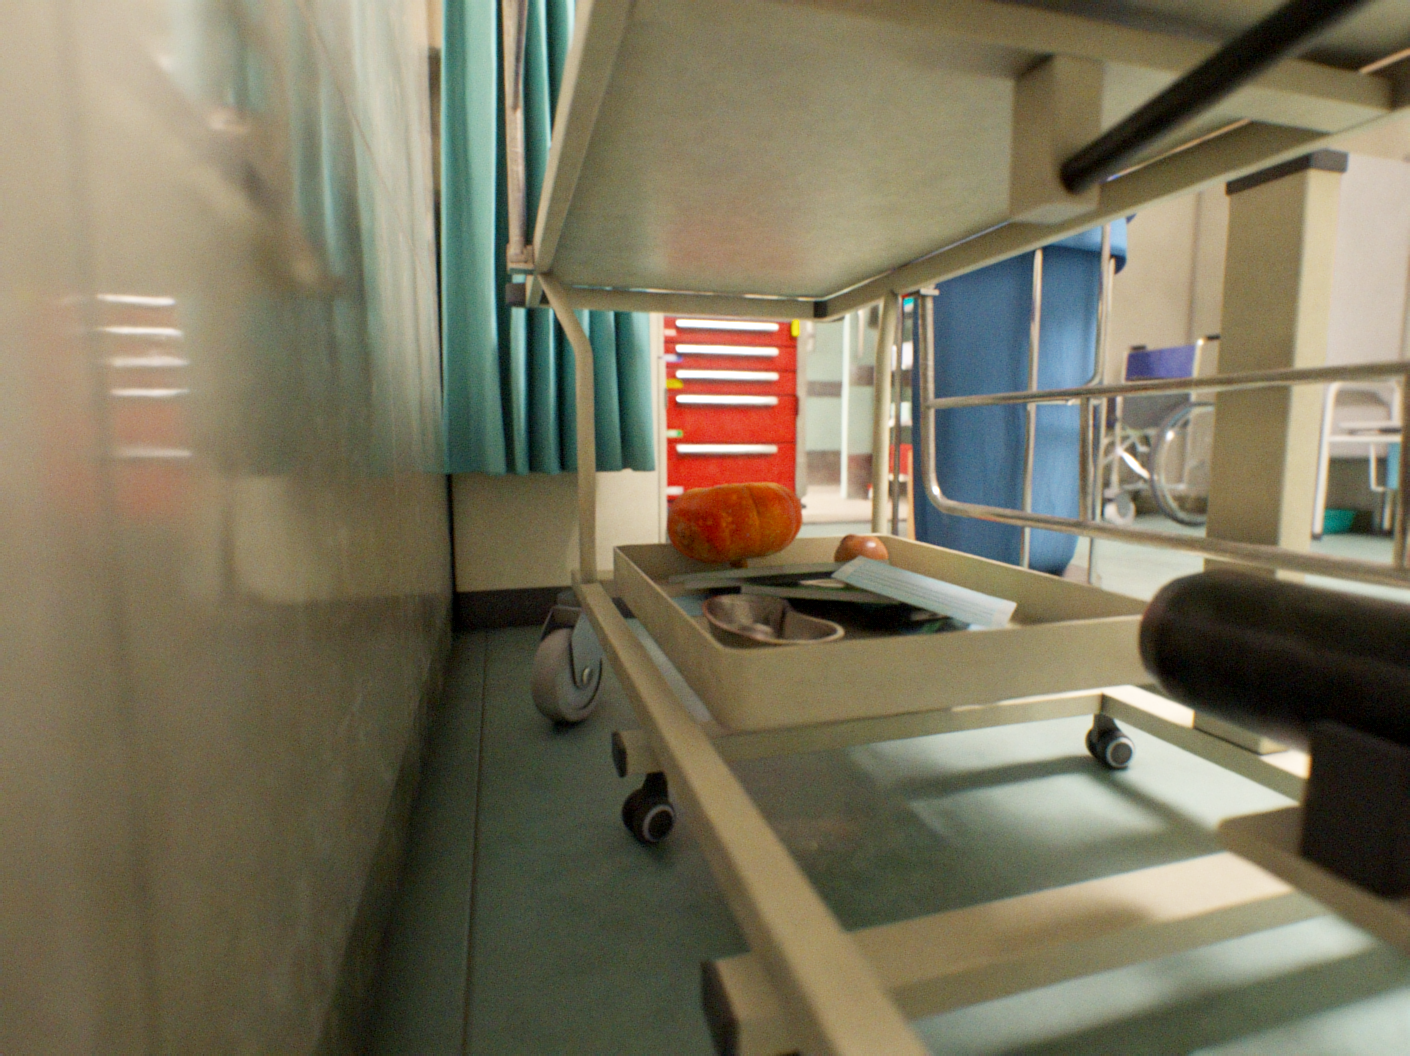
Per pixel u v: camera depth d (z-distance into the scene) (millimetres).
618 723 1114
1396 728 353
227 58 314
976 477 1405
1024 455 1337
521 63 879
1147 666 499
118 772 208
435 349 1368
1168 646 473
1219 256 3981
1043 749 1021
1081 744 1037
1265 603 432
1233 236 754
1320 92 522
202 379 276
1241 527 755
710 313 1429
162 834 233
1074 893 520
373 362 666
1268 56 347
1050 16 454
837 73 563
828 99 607
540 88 1443
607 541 1721
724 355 2828
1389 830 336
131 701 216
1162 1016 550
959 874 729
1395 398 3122
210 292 287
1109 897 515
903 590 753
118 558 211
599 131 670
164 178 249
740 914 362
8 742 162
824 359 6377
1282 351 710
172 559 246
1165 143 698
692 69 557
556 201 744
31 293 175
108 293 211
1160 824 823
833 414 6454
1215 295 4010
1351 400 3135
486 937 638
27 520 171
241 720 305
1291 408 706
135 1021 213
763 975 441
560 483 1676
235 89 323
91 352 201
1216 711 456
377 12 761
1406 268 3148
